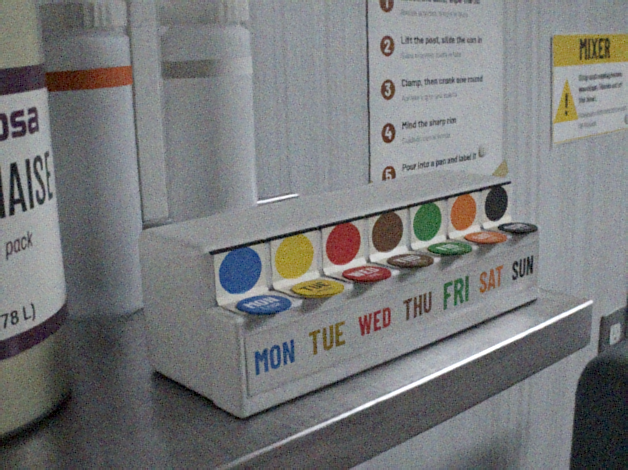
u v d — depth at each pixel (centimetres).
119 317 53.0
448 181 52.3
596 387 84.8
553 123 100.9
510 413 104.8
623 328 121.8
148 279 42.1
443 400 43.4
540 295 54.1
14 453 35.1
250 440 36.2
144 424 37.9
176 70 55.8
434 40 84.1
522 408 106.6
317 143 75.8
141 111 63.1
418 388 41.8
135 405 40.0
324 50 74.6
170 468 33.8
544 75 98.4
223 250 38.5
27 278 36.4
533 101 97.6
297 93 73.3
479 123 90.9
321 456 37.8
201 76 55.4
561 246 106.6
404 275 43.9
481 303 48.9
